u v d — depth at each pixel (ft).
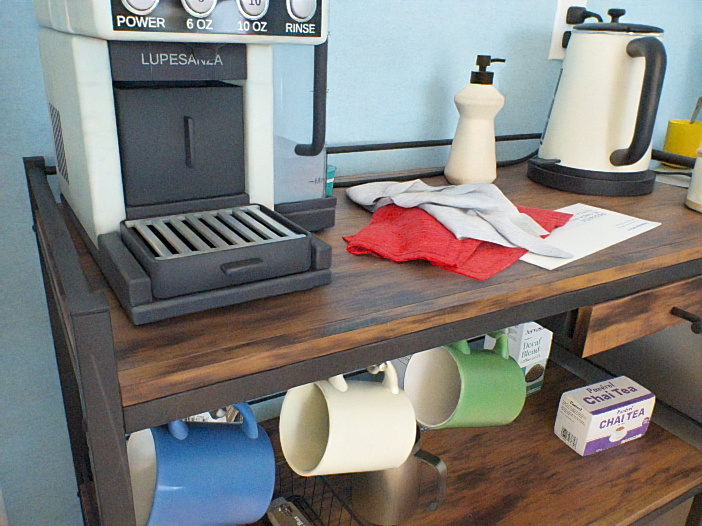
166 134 1.578
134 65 1.474
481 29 3.099
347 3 2.676
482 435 3.068
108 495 1.205
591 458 2.936
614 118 2.596
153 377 1.180
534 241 1.952
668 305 2.092
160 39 1.207
